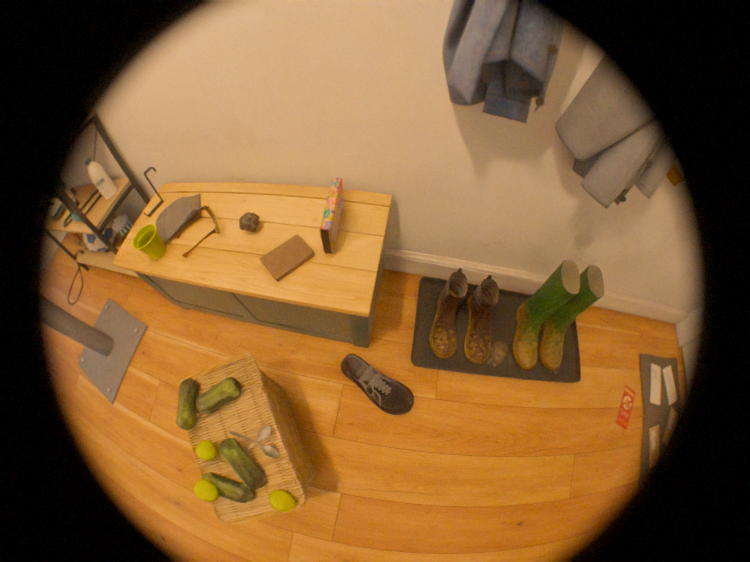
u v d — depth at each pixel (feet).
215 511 1.644
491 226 2.894
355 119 2.071
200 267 2.239
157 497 2.324
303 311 2.653
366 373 2.932
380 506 2.551
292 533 2.346
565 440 2.802
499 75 1.327
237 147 2.456
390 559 2.216
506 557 2.111
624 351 3.338
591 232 2.530
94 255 3.621
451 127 1.978
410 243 3.458
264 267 2.237
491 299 3.337
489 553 2.173
